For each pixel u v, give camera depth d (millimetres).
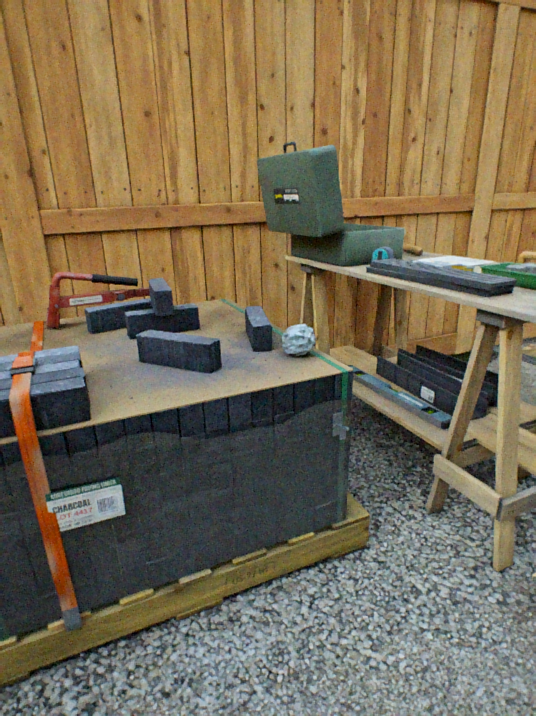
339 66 1995
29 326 1650
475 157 2464
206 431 1044
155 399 1026
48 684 1028
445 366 1842
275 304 2242
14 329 1617
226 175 1943
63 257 1784
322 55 1949
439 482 1456
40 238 1714
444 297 1246
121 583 1077
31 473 895
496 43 2269
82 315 1882
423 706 958
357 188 2224
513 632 1114
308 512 1259
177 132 1810
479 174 2490
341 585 1266
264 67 1868
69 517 958
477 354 1227
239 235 2053
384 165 2247
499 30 2252
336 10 1913
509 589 1236
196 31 1725
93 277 1619
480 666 1034
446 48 2182
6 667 1006
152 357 1233
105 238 1825
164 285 1474
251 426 1098
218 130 1872
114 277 1658
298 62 1918
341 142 2113
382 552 1378
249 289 2159
